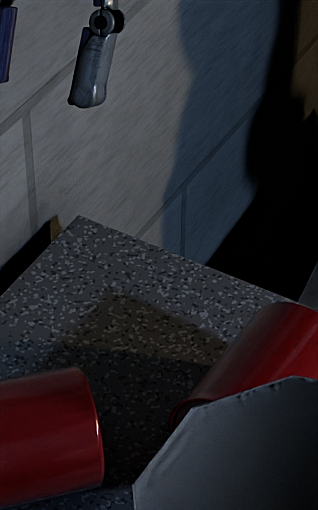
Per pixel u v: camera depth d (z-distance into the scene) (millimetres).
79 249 827
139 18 875
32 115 795
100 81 600
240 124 1111
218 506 434
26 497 653
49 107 810
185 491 439
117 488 690
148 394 739
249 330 697
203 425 460
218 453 451
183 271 813
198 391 665
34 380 661
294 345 681
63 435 645
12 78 759
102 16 588
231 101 1074
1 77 618
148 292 799
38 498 659
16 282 804
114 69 869
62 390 655
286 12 1115
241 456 450
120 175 935
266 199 1240
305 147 1290
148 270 813
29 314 784
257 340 684
